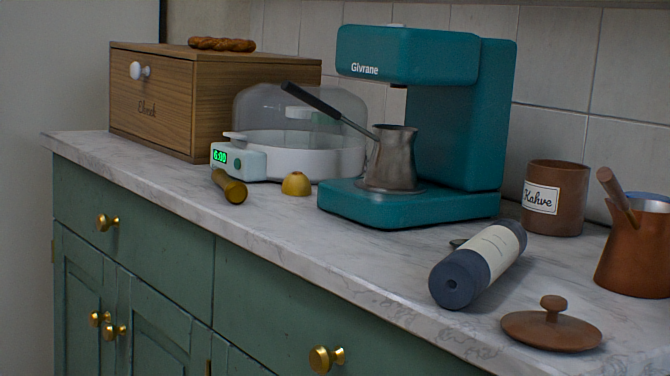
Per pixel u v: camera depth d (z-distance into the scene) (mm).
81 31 2061
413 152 1080
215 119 1390
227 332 1089
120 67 1610
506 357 660
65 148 1512
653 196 980
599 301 799
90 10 2063
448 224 1081
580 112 1156
